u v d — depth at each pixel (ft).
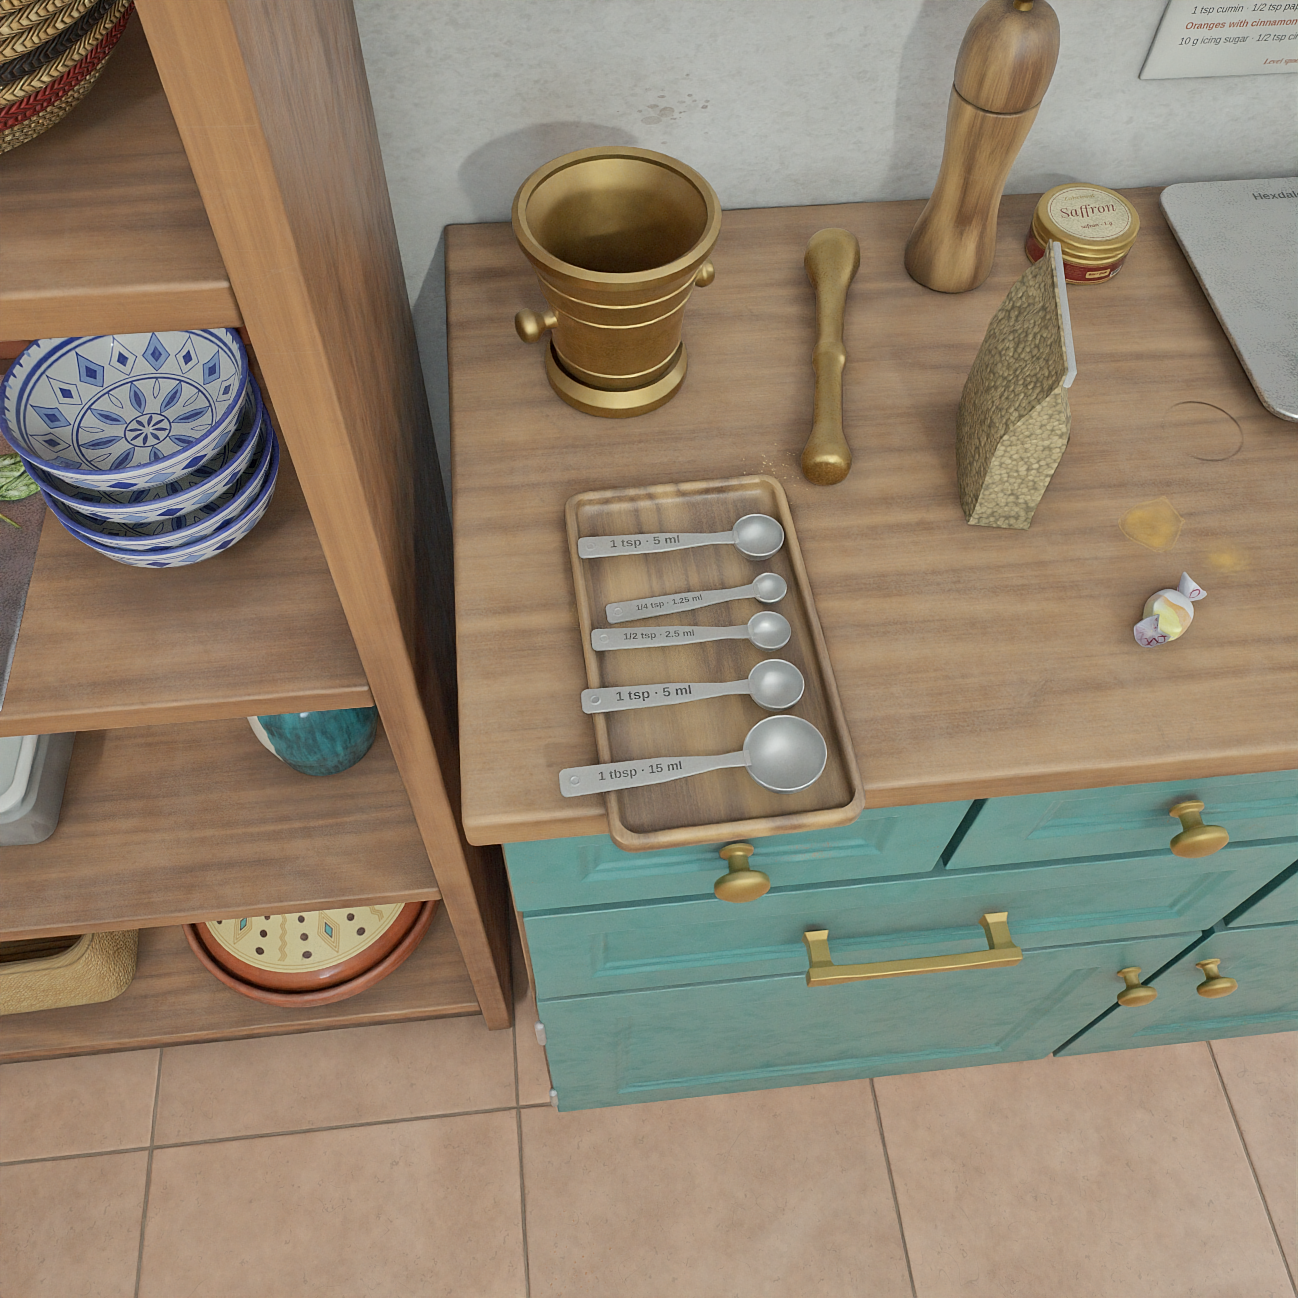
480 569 2.155
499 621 2.096
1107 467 2.316
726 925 2.659
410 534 2.453
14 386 2.235
